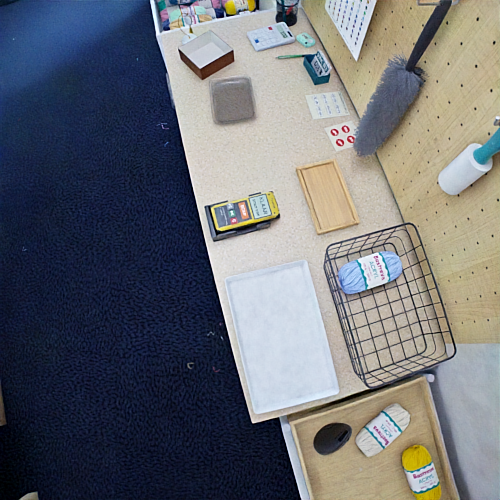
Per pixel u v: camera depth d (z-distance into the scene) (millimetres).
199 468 1563
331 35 961
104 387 1680
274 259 918
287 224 942
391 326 862
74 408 1650
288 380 834
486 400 685
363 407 901
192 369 1700
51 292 1821
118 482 1544
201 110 1048
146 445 1598
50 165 2037
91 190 1977
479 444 736
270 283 899
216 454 1582
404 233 927
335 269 907
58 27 2396
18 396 1666
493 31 412
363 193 960
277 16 1117
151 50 2259
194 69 1067
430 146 669
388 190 961
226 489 1531
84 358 1722
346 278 834
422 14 542
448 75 538
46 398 1664
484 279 593
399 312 871
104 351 1731
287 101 1048
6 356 1726
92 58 2270
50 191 1988
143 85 2171
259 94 1058
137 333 1753
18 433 1611
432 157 673
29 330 1765
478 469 756
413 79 597
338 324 869
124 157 2027
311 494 810
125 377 1694
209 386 1676
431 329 855
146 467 1566
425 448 824
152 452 1588
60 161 2041
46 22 2424
